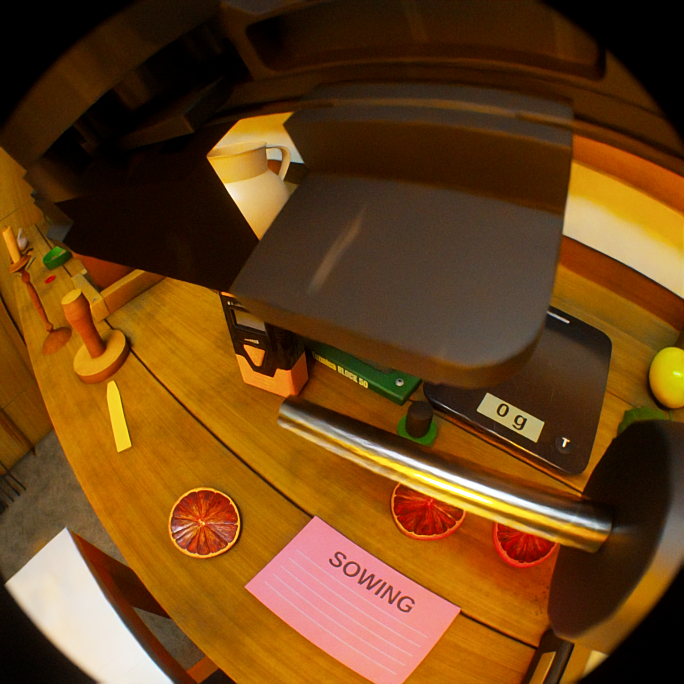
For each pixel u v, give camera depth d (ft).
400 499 0.840
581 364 1.062
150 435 1.004
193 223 0.328
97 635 0.549
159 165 0.166
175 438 0.998
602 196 1.039
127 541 0.749
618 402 0.999
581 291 1.463
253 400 1.099
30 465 3.941
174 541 0.753
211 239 0.350
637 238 1.014
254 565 0.735
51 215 0.254
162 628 2.634
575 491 0.801
